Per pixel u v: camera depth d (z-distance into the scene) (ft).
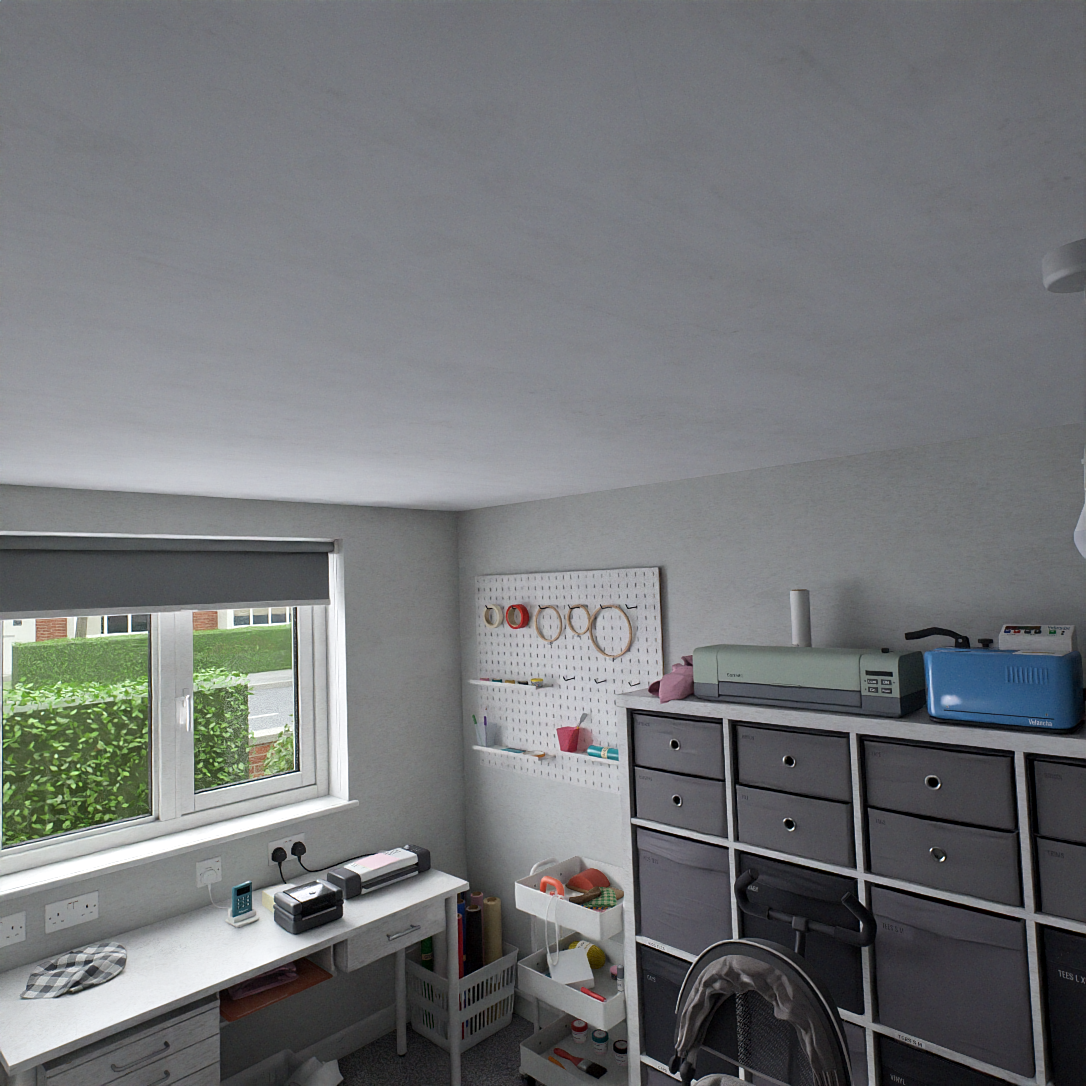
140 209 2.284
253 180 2.145
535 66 1.713
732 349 3.879
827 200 2.370
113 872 7.975
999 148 2.110
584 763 9.689
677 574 8.836
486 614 10.898
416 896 8.670
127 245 2.514
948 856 5.587
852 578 7.420
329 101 1.811
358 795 10.122
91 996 6.722
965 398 5.159
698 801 7.084
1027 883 5.226
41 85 1.721
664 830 7.314
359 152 2.026
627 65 1.720
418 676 10.944
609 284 2.980
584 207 2.363
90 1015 6.415
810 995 5.309
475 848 11.237
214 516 8.970
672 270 2.865
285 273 2.776
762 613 8.080
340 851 9.880
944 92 1.855
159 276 2.765
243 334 3.411
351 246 2.576
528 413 5.170
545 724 10.179
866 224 2.541
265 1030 9.028
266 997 7.463
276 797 9.815
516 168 2.129
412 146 2.006
